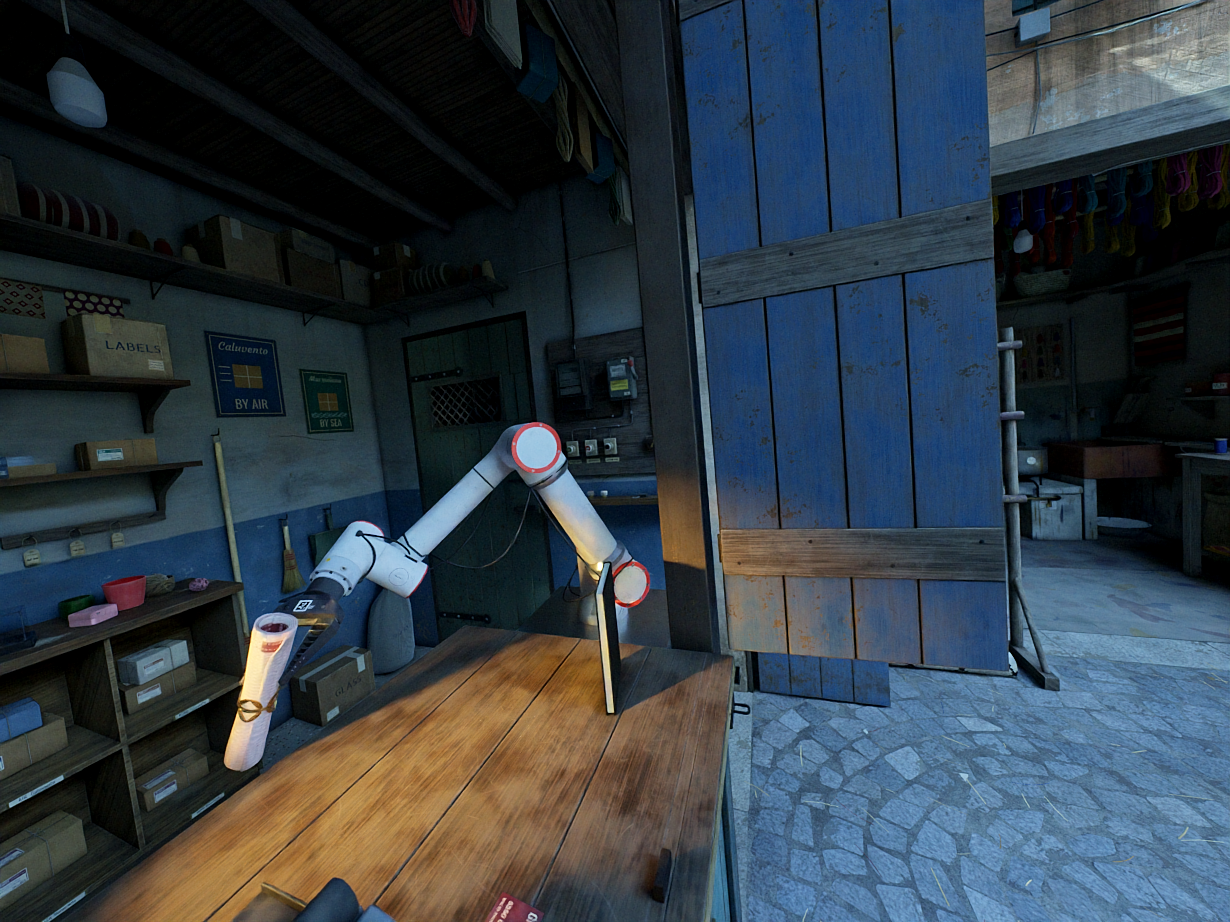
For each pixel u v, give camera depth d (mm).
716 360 800
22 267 1425
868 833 1289
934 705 1787
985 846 1219
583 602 1194
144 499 1669
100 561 1548
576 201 2065
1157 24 1741
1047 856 1177
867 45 682
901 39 667
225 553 1905
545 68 1087
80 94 912
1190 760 1423
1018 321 3879
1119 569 2860
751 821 1362
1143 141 1785
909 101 671
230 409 1957
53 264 1490
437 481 2558
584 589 1191
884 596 744
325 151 1657
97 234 1447
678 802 531
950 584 711
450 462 2508
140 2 1105
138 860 1369
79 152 1566
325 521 2345
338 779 619
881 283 704
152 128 1524
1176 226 3153
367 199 2094
